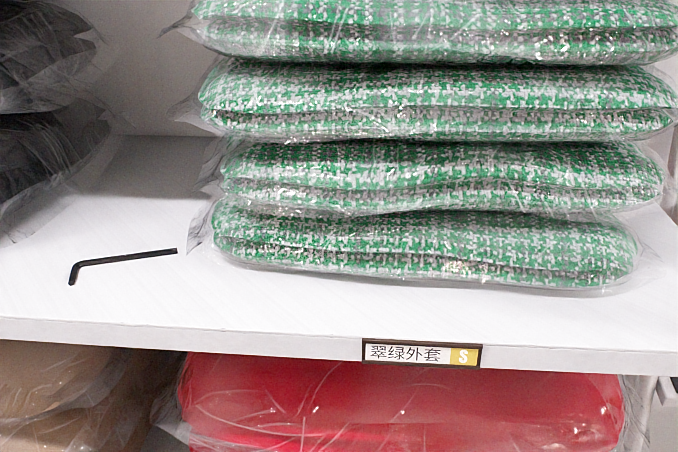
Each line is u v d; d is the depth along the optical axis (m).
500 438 0.538
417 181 0.456
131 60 0.824
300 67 0.449
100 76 0.839
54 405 0.611
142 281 0.513
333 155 0.472
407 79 0.426
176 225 0.608
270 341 0.454
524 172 0.451
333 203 0.466
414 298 0.486
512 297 0.486
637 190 0.450
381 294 0.492
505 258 0.476
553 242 0.479
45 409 0.608
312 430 0.547
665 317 0.458
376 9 0.405
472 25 0.402
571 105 0.420
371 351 0.445
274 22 0.408
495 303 0.478
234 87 0.451
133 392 0.834
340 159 0.468
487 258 0.477
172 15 0.790
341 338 0.446
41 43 0.633
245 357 0.609
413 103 0.424
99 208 0.647
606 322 0.453
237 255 0.516
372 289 0.499
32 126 0.656
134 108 0.857
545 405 0.539
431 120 0.417
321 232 0.498
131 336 0.465
